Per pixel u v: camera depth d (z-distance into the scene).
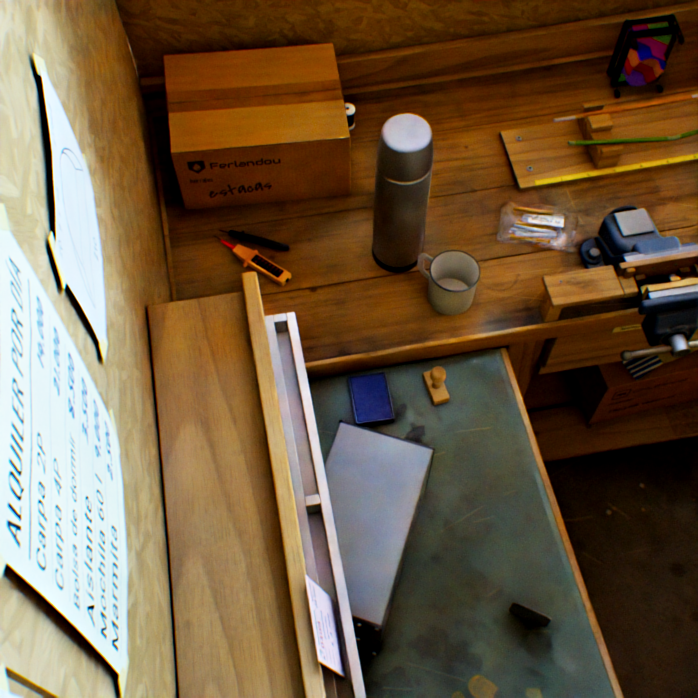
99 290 0.806
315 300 1.514
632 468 2.339
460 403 1.466
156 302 1.286
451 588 1.316
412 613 1.297
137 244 1.187
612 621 2.146
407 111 1.735
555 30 1.747
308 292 1.522
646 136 1.694
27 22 0.752
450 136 1.705
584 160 1.664
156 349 1.119
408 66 1.740
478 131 1.712
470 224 1.602
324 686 0.963
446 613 1.298
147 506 0.908
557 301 1.402
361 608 1.139
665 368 2.069
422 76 1.769
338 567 1.024
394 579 1.159
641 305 1.388
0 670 0.417
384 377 1.477
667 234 1.597
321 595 0.974
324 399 1.465
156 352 1.116
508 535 1.357
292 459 1.089
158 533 0.953
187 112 1.518
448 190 1.639
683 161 1.667
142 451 0.931
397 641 1.277
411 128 1.310
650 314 1.423
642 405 2.194
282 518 0.969
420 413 1.456
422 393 1.474
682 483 2.323
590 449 2.181
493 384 1.485
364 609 1.139
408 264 1.532
